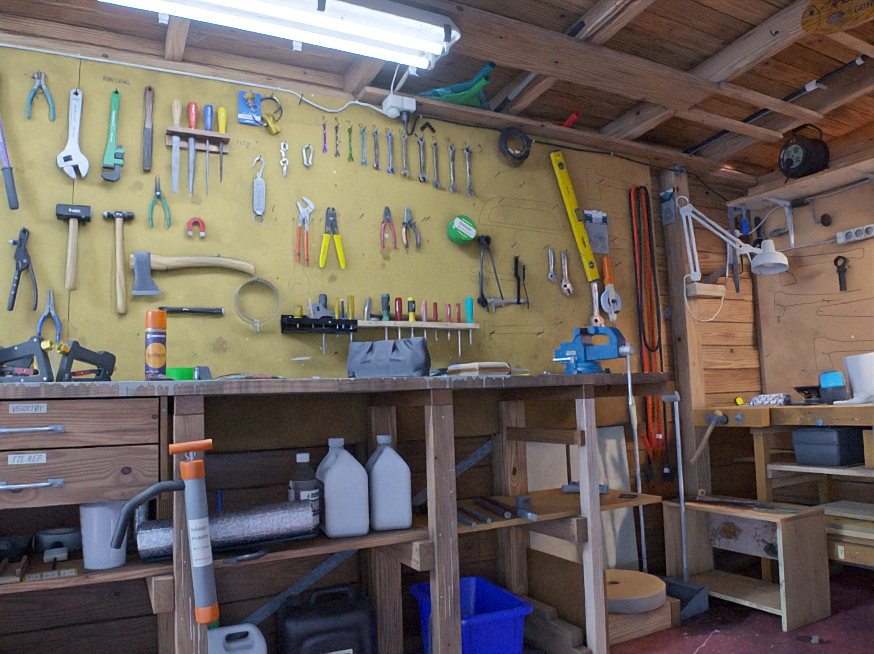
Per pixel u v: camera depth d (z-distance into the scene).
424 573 2.427
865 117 3.125
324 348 2.207
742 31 2.369
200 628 1.503
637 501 2.245
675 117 3.033
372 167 2.391
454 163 2.562
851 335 3.020
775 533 2.596
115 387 1.473
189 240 2.057
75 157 1.897
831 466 2.517
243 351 2.099
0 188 1.818
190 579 1.506
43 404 1.409
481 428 2.485
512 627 1.966
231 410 2.060
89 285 1.905
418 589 2.206
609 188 2.943
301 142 2.271
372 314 2.310
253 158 2.184
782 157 3.155
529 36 2.079
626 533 2.842
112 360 1.732
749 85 2.770
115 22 2.072
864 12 1.956
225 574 2.096
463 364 2.094
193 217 2.070
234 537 1.622
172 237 2.033
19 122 1.858
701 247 3.360
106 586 1.929
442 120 2.549
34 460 1.389
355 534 1.819
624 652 2.172
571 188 2.785
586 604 2.081
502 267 2.614
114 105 1.967
